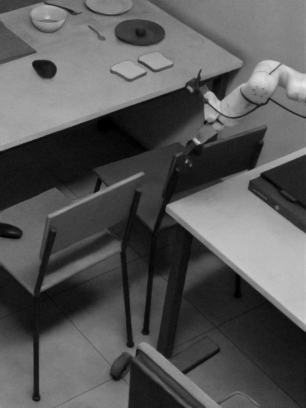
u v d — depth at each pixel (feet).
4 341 11.151
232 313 11.545
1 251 10.223
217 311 11.570
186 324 11.392
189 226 9.141
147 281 10.915
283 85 7.795
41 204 10.871
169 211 9.359
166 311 10.213
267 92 7.649
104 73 11.371
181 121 13.270
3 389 10.577
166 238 12.645
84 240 10.377
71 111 10.705
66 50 11.805
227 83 12.146
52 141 14.418
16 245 10.303
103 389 10.588
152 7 12.746
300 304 8.287
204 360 8.106
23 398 10.478
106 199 9.356
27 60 11.602
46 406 10.392
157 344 10.612
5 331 11.279
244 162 10.460
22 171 13.807
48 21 12.184
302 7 10.604
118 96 10.964
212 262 12.274
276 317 11.496
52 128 10.457
